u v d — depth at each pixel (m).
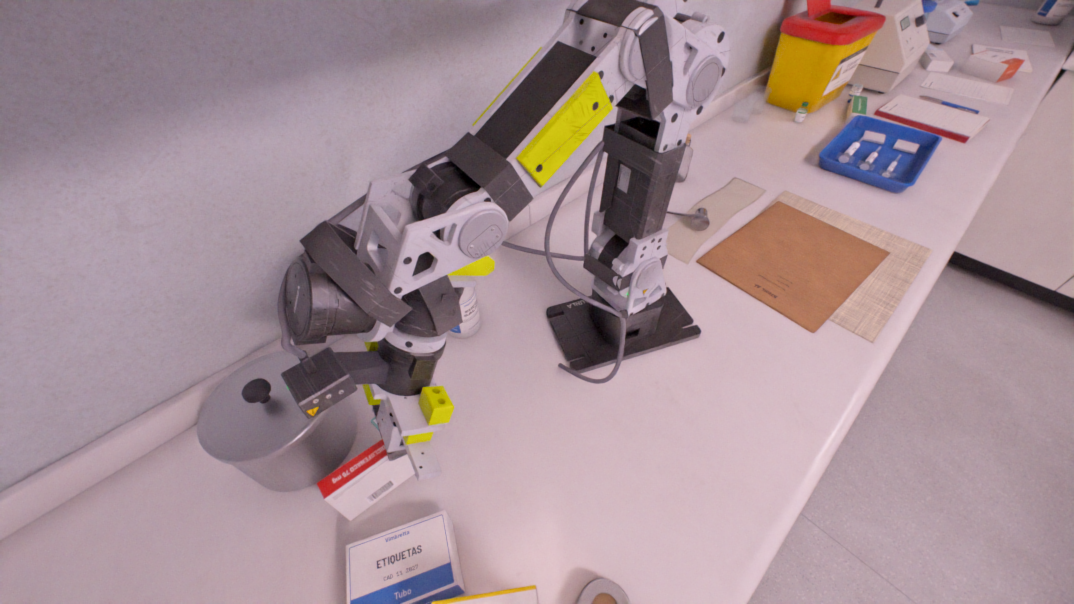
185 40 0.374
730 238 0.792
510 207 0.332
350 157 0.533
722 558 0.445
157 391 0.519
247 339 0.566
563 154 0.325
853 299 0.688
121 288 0.438
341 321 0.308
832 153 1.003
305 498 0.493
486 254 0.335
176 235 0.447
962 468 1.379
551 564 0.444
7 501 0.451
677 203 0.880
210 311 0.513
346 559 0.411
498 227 0.324
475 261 0.372
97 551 0.460
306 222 0.537
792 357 0.615
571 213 0.863
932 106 1.135
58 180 0.366
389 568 0.405
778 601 1.148
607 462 0.516
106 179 0.386
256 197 0.482
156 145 0.398
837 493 1.334
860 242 0.778
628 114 0.429
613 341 0.616
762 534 0.460
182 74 0.385
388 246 0.309
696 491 0.491
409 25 0.498
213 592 0.432
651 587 0.429
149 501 0.494
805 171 0.956
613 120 0.874
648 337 0.632
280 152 0.474
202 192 0.443
